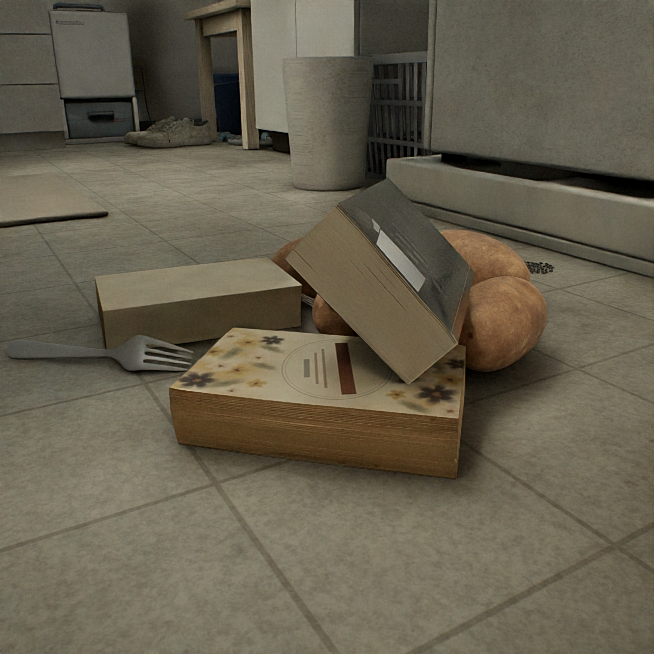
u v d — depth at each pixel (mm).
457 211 1007
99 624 271
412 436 361
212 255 849
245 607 280
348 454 378
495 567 301
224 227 1011
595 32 784
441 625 269
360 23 1503
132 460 390
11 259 840
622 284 716
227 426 390
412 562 305
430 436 359
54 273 776
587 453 393
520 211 892
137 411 448
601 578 294
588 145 824
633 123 763
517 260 622
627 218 749
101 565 305
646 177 763
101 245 907
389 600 283
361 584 292
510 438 410
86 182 1489
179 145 2271
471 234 654
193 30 2773
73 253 866
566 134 850
